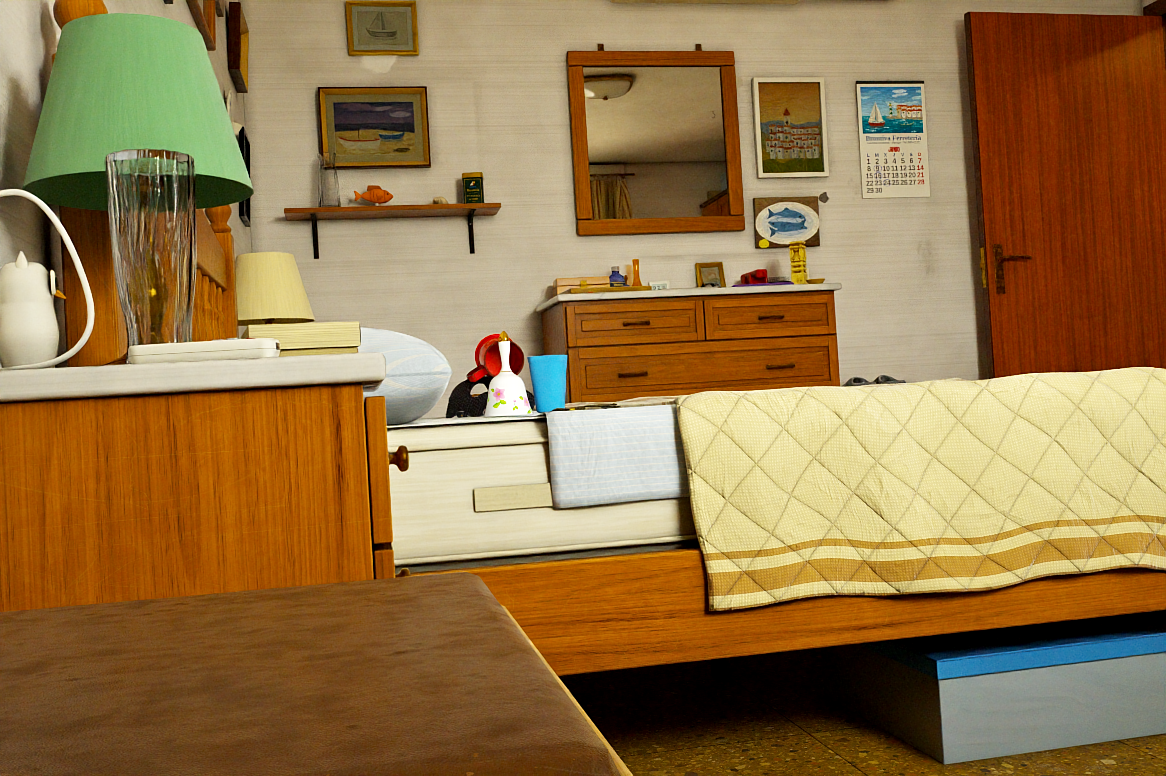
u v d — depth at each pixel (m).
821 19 4.682
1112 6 4.947
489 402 1.942
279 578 0.946
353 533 0.958
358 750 0.335
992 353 4.597
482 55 4.405
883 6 4.738
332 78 4.292
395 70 4.339
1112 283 4.735
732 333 4.046
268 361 0.940
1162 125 4.815
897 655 1.745
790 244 4.255
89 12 1.370
